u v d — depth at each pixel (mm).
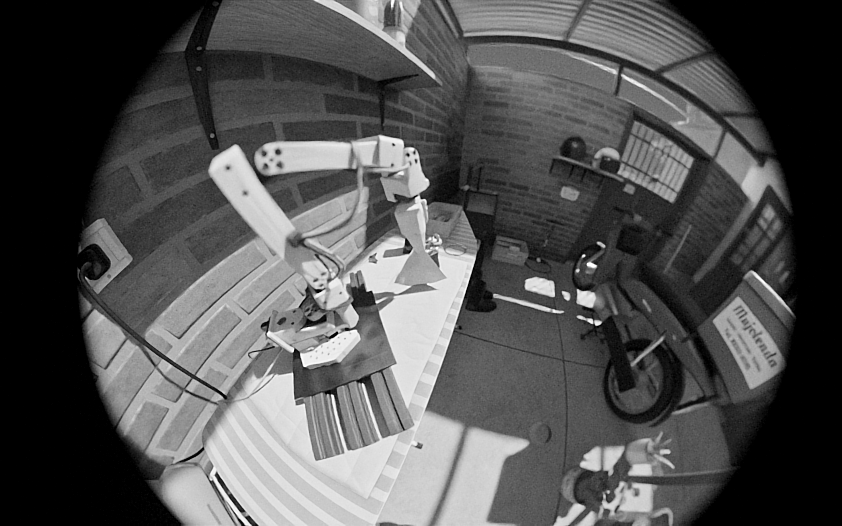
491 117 1212
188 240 115
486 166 1557
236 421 116
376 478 119
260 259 259
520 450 610
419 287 369
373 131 436
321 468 113
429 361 248
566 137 1083
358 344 223
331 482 104
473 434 697
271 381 182
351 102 313
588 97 755
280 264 308
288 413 155
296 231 105
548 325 1244
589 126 921
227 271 193
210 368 154
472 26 615
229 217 177
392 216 728
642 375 519
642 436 452
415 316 309
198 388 119
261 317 278
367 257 445
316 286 145
